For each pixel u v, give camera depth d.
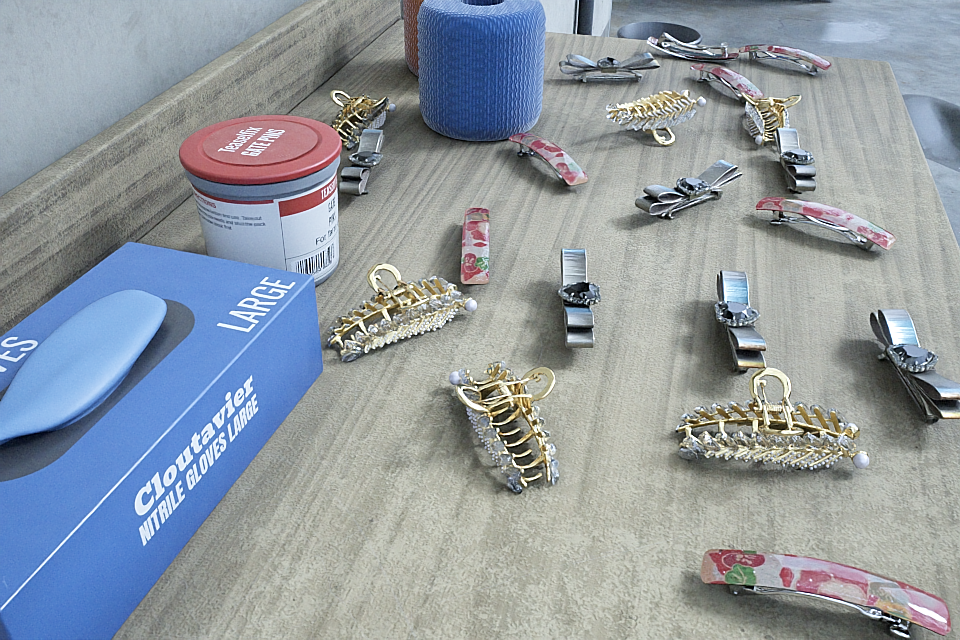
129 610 0.390
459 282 0.624
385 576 0.412
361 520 0.440
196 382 0.422
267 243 0.578
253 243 0.577
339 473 0.467
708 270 0.640
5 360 0.434
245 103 0.790
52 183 0.565
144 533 0.390
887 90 0.953
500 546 0.427
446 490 0.458
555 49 1.054
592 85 0.954
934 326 0.585
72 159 0.592
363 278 0.627
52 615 0.341
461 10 0.775
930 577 0.414
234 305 0.476
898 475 0.469
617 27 4.221
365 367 0.542
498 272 0.635
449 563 0.418
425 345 0.562
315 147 0.584
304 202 0.574
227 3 0.813
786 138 0.780
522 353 0.556
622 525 0.439
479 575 0.413
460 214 0.707
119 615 0.383
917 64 3.832
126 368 0.421
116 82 0.676
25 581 0.325
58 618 0.345
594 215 0.708
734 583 0.394
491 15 0.765
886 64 1.025
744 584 0.393
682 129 0.856
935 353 0.560
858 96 0.937
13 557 0.334
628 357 0.553
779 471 0.471
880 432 0.497
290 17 0.868
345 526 0.437
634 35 3.374
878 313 0.556
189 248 0.659
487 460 0.476
